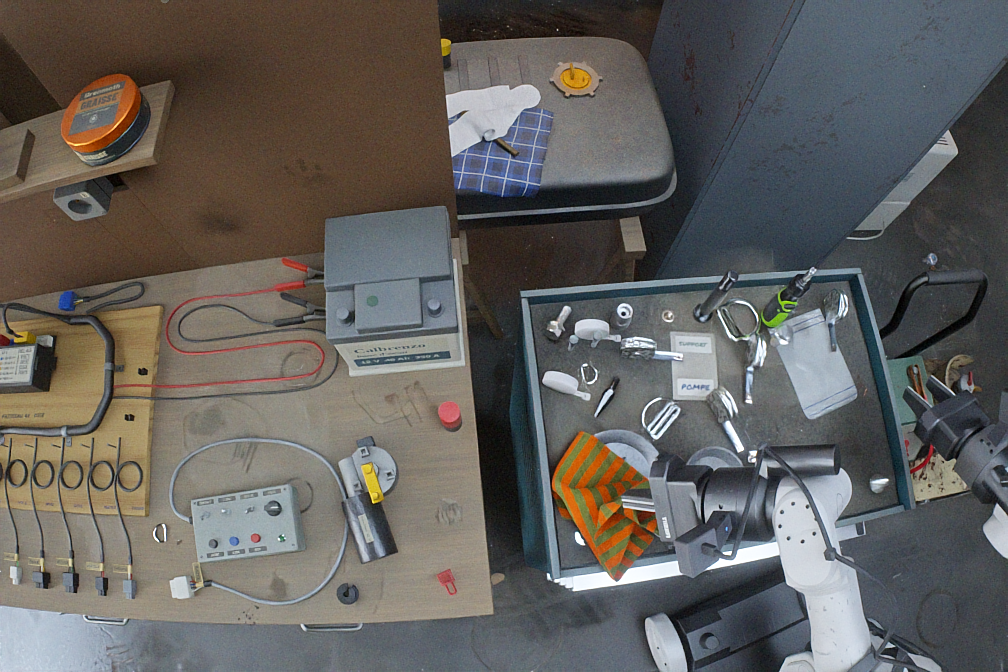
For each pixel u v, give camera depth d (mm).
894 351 1923
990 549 1685
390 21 591
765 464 646
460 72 1320
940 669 839
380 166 842
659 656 1595
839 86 1008
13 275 945
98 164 571
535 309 980
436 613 869
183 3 512
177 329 1009
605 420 925
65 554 879
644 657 1631
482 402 1873
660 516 743
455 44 1354
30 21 468
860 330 971
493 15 2392
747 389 930
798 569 585
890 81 982
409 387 977
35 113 645
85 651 1597
